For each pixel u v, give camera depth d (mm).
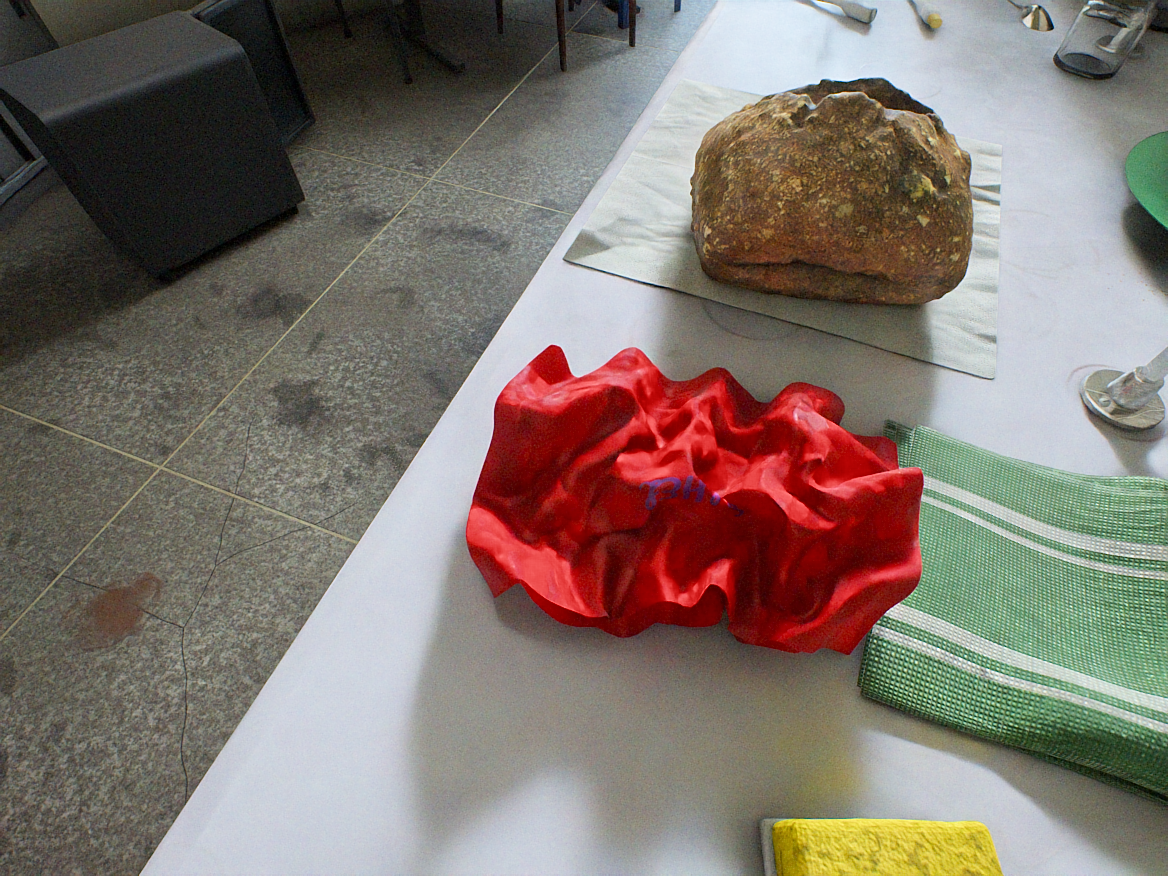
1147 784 222
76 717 1058
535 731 235
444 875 209
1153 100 532
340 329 1596
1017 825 221
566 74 2408
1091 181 458
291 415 1435
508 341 352
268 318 1612
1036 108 519
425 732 234
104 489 1312
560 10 2256
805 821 191
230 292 1665
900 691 241
